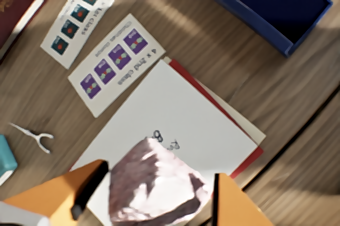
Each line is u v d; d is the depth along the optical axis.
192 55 0.237
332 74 0.200
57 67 0.281
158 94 0.238
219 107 0.225
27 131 0.285
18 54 0.302
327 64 0.202
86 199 0.088
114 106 0.258
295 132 0.210
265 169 0.220
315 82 0.205
